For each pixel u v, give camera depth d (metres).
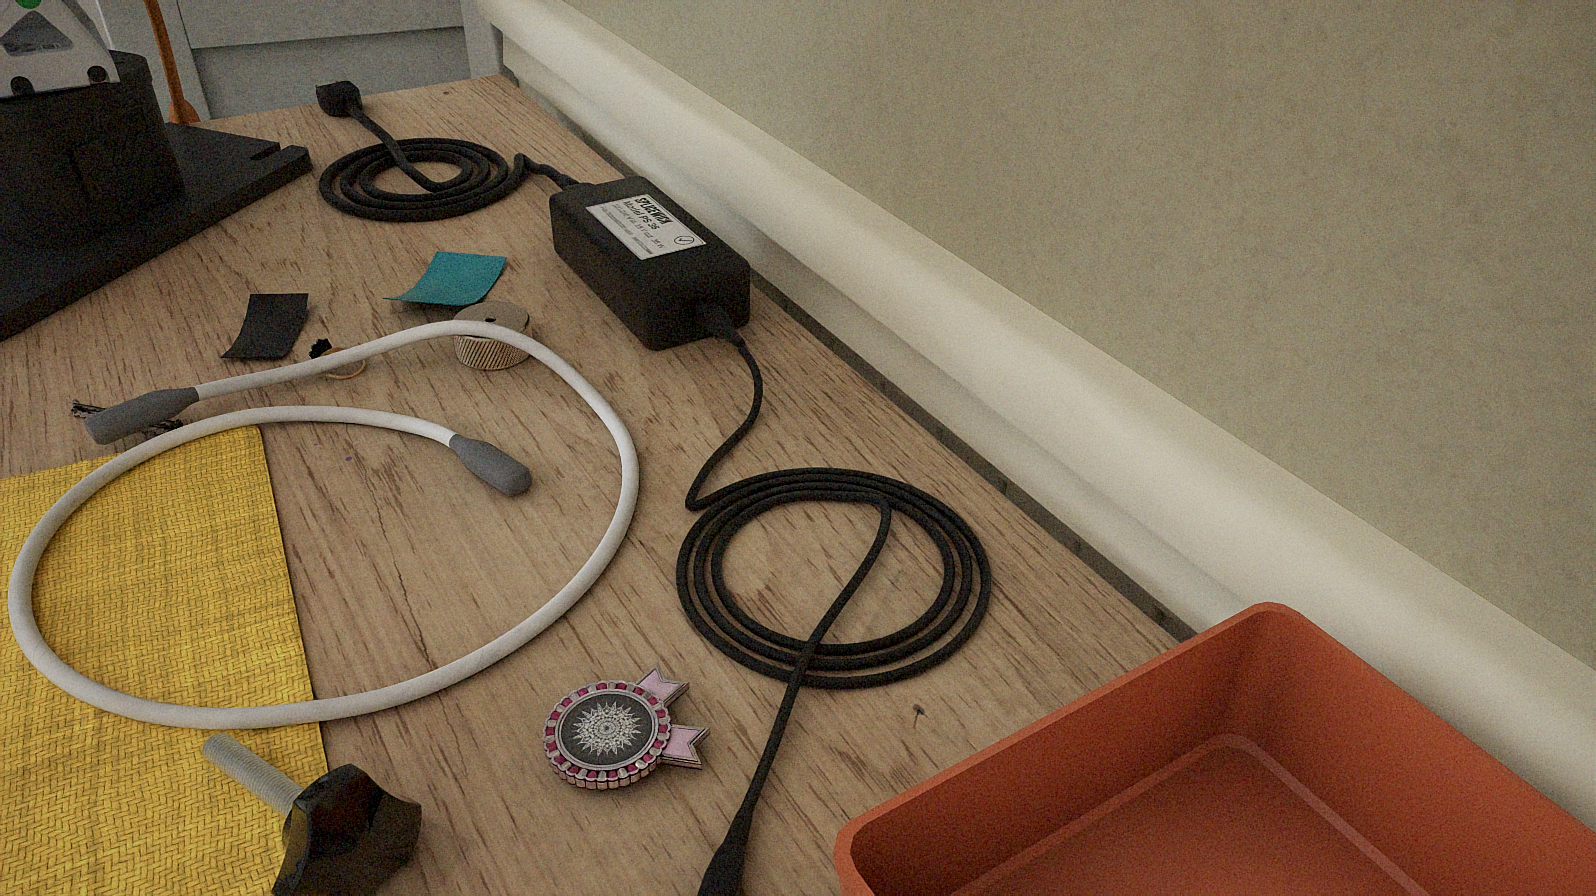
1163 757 0.307
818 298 0.527
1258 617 0.298
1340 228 0.302
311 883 0.261
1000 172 0.412
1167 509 0.351
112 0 0.794
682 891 0.282
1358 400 0.313
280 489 0.404
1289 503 0.329
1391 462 0.310
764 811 0.302
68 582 0.361
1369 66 0.282
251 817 0.294
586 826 0.297
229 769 0.295
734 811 0.302
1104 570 0.430
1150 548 0.385
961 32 0.407
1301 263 0.315
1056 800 0.285
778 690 0.336
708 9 0.562
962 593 0.366
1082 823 0.296
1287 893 0.282
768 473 0.414
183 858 0.284
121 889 0.277
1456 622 0.291
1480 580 0.298
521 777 0.308
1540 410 0.271
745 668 0.342
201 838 0.289
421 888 0.281
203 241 0.556
